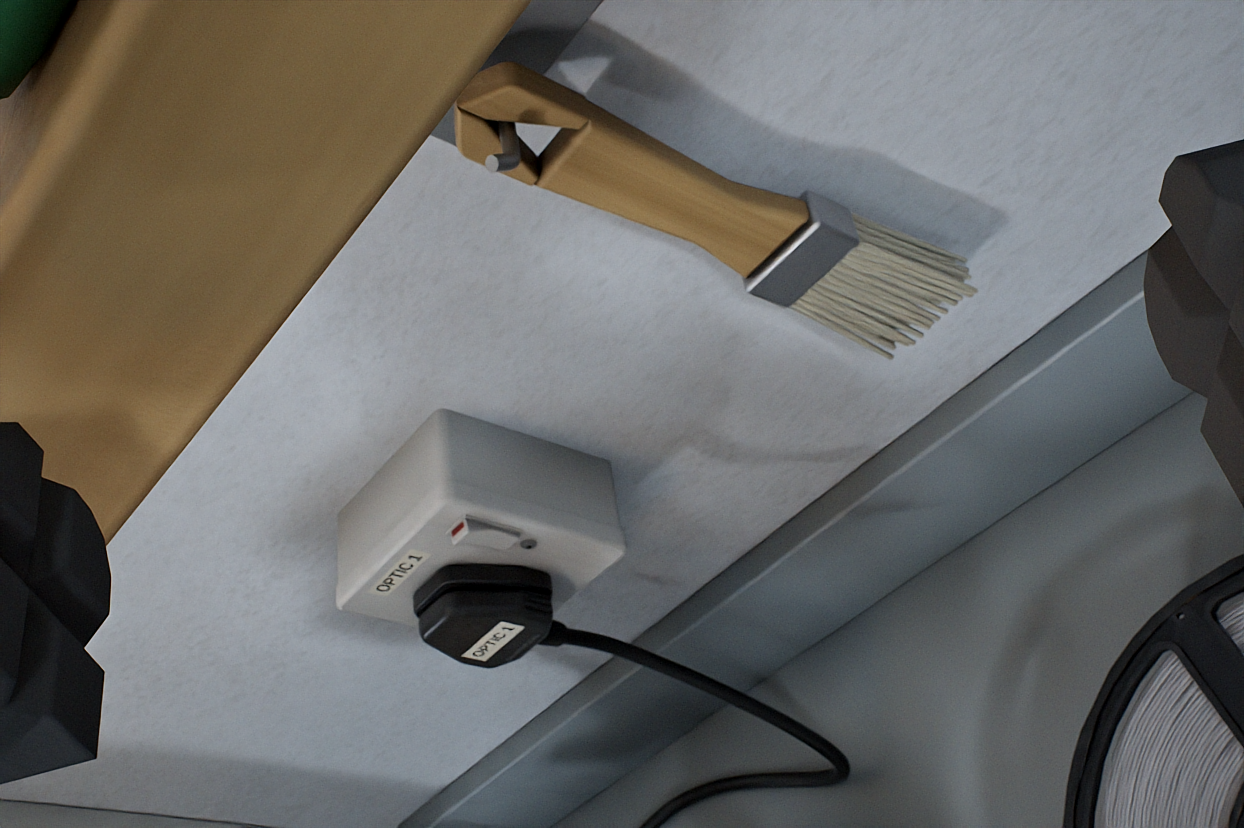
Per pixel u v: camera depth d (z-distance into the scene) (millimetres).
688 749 782
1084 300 559
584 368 555
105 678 688
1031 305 562
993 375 585
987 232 526
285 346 523
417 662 719
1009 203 515
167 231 107
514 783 806
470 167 467
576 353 548
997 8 447
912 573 681
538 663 737
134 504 133
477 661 590
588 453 599
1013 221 523
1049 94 478
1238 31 469
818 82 459
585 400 571
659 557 672
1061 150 498
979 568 656
